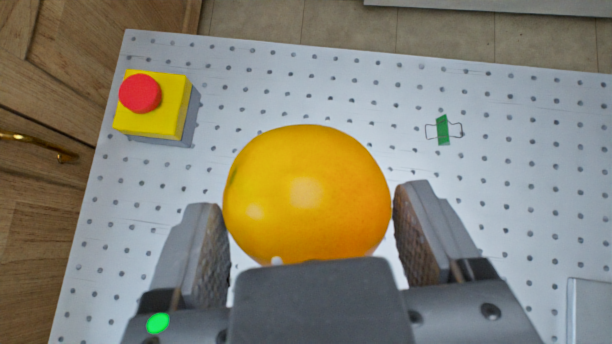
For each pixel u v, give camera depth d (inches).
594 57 45.96
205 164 17.40
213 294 5.16
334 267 2.92
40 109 22.34
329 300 2.68
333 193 5.02
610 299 14.87
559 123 16.84
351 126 17.36
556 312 15.41
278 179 5.03
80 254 16.91
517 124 16.94
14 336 21.90
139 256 16.74
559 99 17.05
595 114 16.82
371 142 17.16
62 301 16.55
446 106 17.29
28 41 21.11
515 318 3.36
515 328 3.28
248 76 18.14
